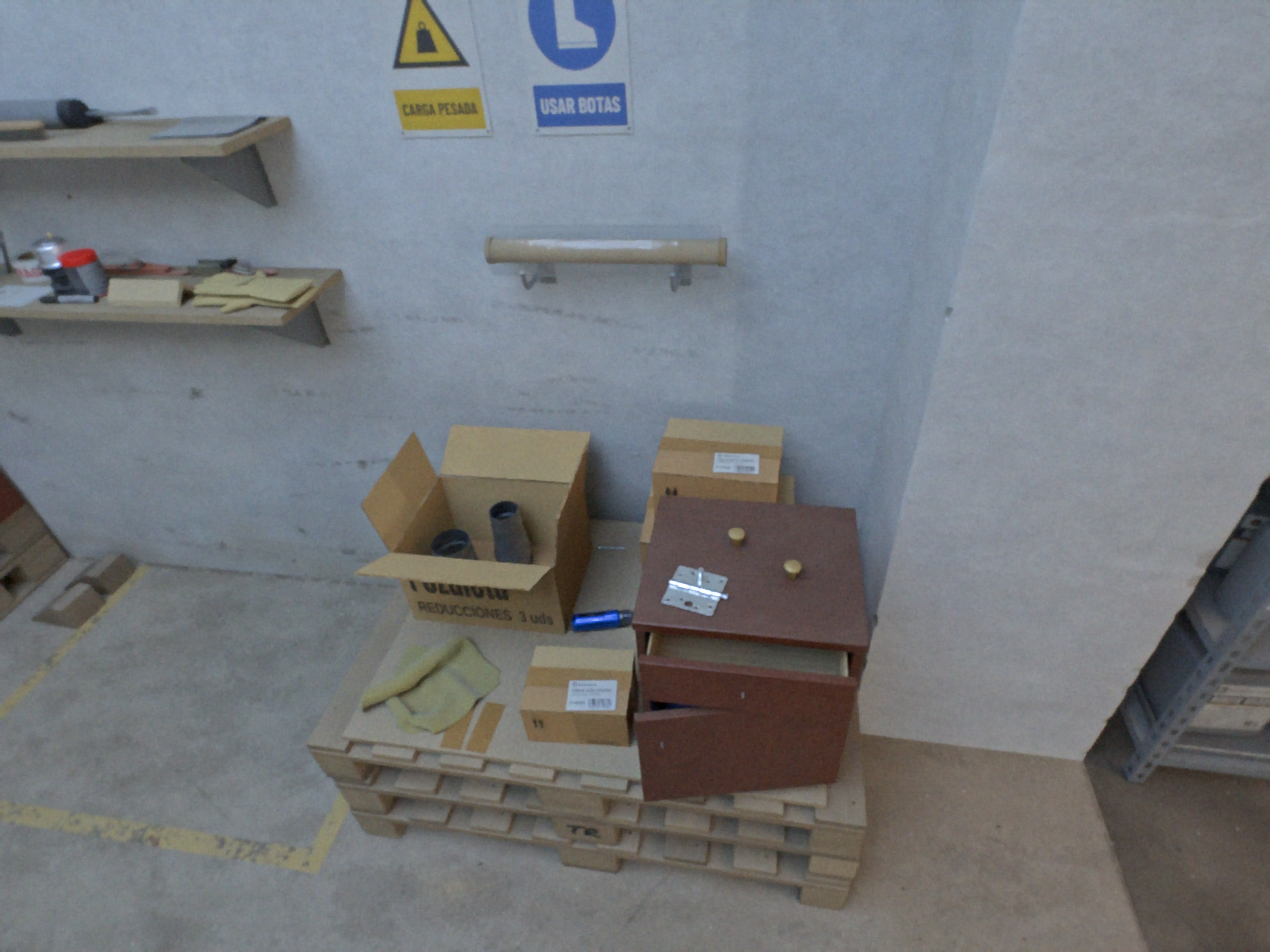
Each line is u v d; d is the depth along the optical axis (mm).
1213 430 1212
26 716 2164
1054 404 1231
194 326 1919
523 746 1492
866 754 1903
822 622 1128
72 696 2211
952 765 1865
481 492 1873
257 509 2366
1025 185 1023
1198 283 1067
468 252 1640
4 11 1480
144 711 2151
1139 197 1008
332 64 1432
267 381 1999
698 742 1229
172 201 1690
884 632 1675
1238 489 1275
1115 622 1528
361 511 2282
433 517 1844
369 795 1655
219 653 2309
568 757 1466
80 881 1770
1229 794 1769
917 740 1926
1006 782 1822
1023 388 1222
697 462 1586
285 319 1538
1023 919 1581
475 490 1872
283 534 2427
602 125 1413
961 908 1604
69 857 1819
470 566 1556
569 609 1733
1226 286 1063
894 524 1488
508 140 1465
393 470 1679
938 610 1598
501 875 1717
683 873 1695
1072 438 1267
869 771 1866
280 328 1696
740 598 1177
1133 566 1424
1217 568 1635
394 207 1602
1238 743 1742
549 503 1855
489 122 1447
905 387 1465
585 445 1682
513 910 1655
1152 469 1279
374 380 1929
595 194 1504
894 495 1508
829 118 1338
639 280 1611
